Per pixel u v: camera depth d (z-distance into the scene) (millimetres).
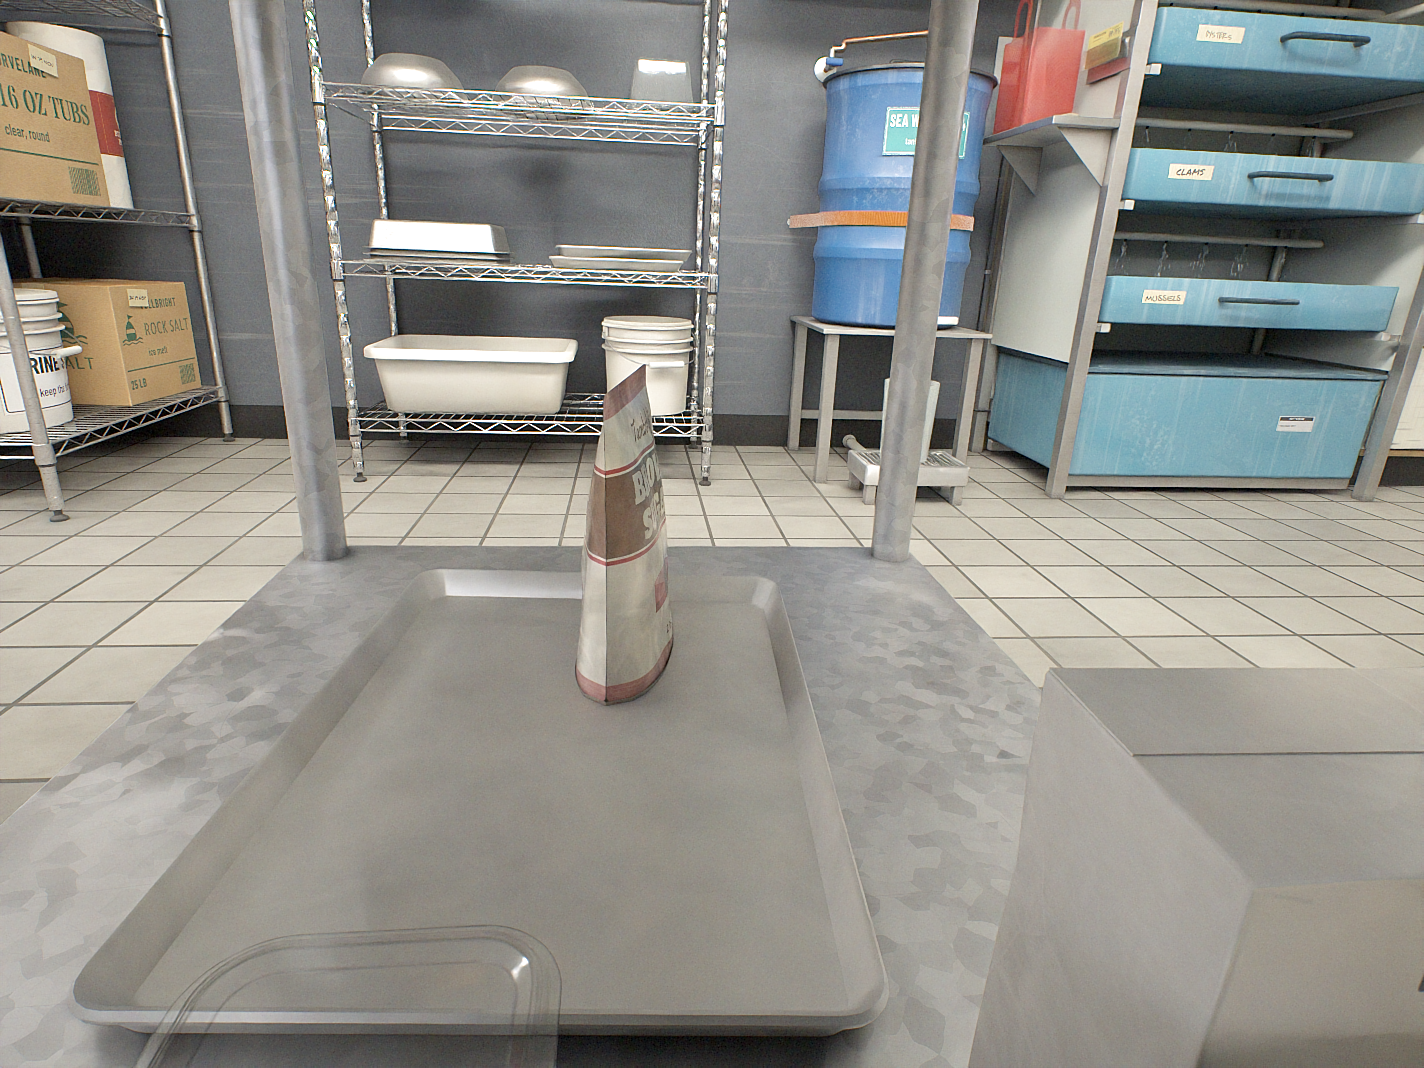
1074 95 1912
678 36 2105
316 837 427
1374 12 2047
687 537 1657
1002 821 465
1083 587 1477
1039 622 1323
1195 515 1949
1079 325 1918
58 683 1031
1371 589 1523
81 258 2143
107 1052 314
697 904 393
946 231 761
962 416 2075
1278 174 1826
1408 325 2006
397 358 1895
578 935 372
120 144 1947
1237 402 2045
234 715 539
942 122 725
